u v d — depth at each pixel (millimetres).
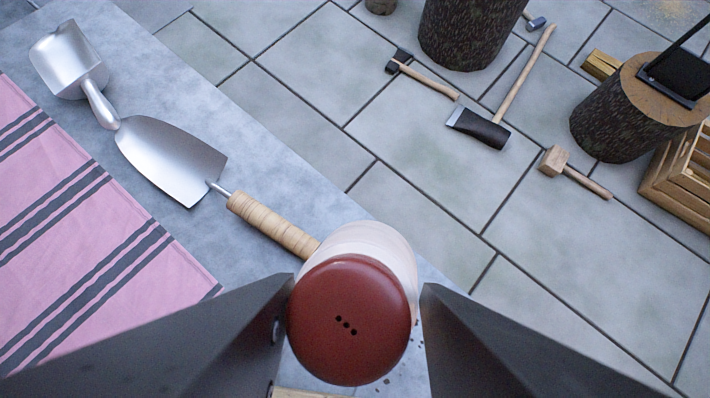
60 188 420
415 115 1511
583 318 1255
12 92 462
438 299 99
